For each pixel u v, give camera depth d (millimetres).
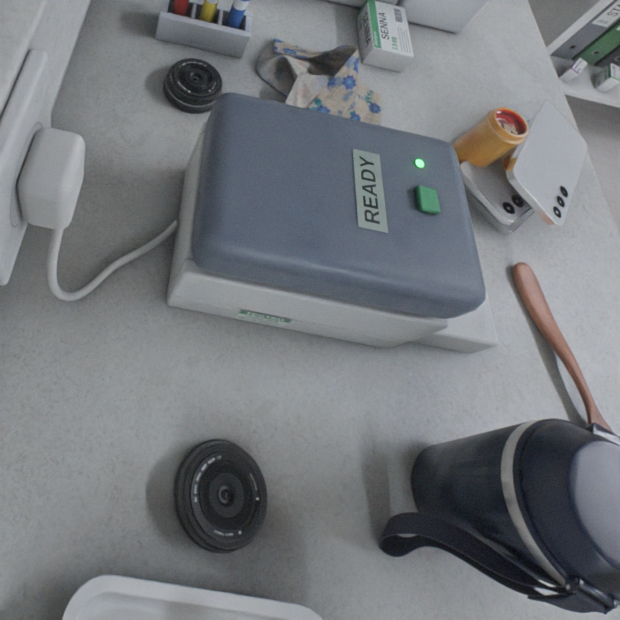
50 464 329
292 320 382
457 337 392
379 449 369
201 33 537
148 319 390
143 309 393
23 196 215
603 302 472
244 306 369
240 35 531
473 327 398
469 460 307
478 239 486
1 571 297
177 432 352
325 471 355
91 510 320
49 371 358
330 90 523
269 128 347
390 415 383
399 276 305
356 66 528
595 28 1602
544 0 1489
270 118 352
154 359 375
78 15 331
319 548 330
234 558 320
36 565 301
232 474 326
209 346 387
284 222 309
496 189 491
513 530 265
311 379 387
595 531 242
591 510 246
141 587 281
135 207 439
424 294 307
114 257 412
